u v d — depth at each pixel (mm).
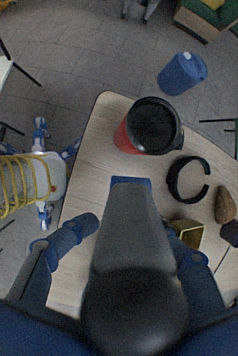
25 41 777
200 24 766
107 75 986
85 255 383
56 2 699
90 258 387
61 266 377
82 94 984
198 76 735
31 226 1072
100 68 966
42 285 51
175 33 986
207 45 1059
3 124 662
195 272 61
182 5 625
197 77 751
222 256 507
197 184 408
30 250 69
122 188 50
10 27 676
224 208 386
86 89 981
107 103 329
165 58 1028
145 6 861
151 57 1009
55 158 754
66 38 854
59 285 387
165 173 383
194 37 1008
